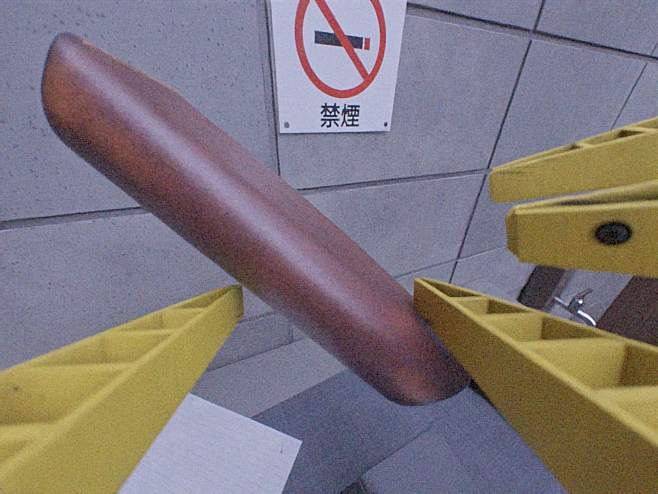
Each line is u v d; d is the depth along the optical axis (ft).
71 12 0.630
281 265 0.226
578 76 1.521
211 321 0.238
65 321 0.966
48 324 0.946
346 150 1.116
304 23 0.829
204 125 0.311
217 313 0.251
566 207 0.176
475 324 0.199
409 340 0.248
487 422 1.199
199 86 0.802
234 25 0.768
